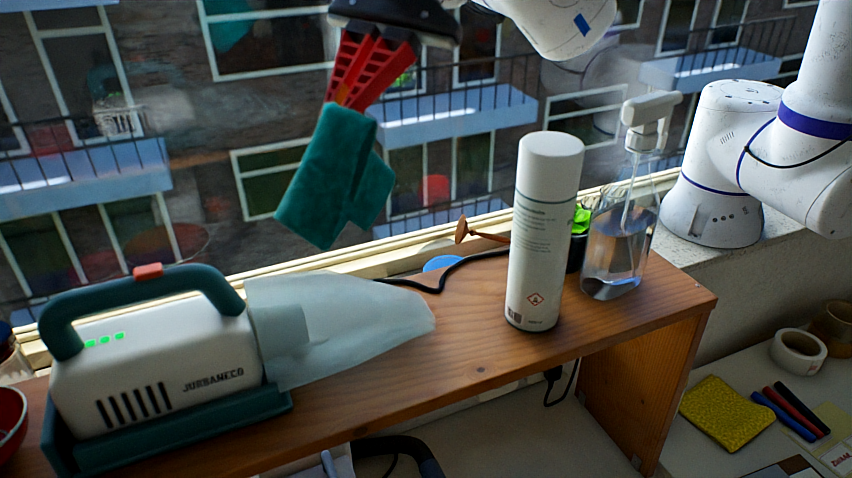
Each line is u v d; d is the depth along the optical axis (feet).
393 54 1.527
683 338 2.562
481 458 3.201
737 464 3.533
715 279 3.932
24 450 1.772
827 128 2.740
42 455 1.757
